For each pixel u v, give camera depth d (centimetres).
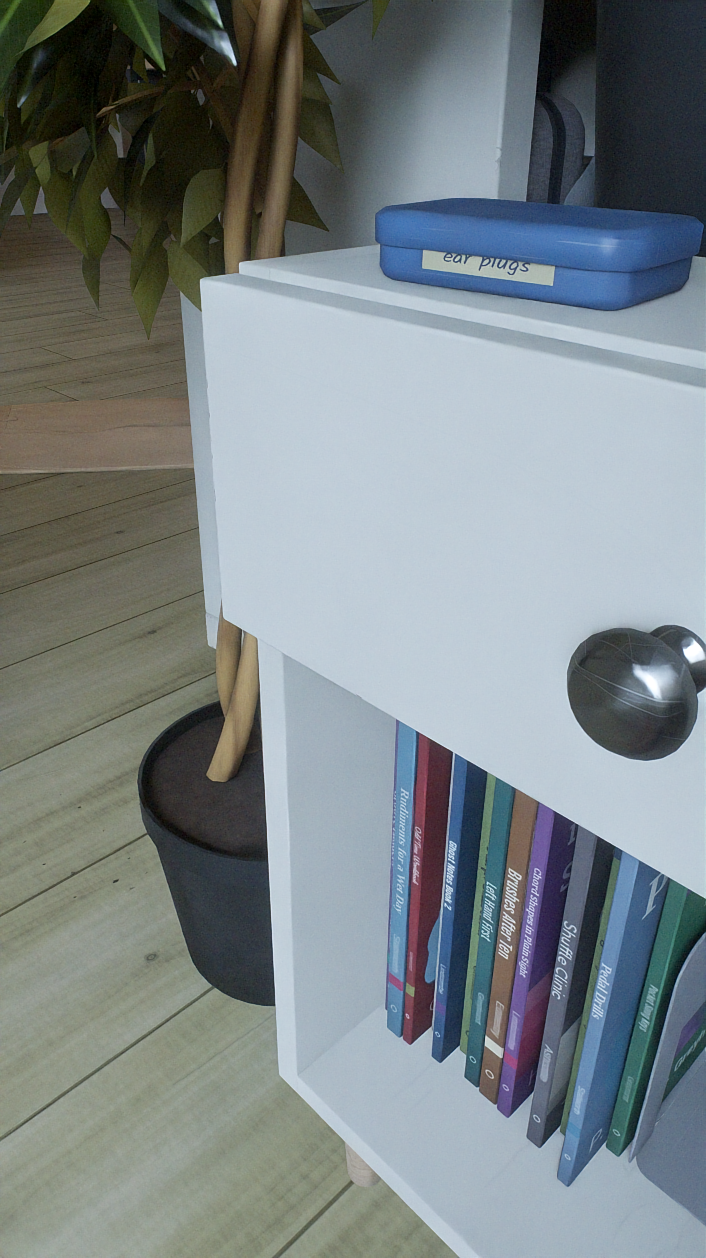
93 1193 61.8
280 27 48.0
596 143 40.5
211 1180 62.6
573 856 42.4
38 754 102.6
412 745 47.4
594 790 28.2
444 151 74.3
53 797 96.3
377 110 76.7
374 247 38.4
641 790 26.8
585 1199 50.3
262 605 37.8
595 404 23.6
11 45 33.6
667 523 23.3
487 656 29.5
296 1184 62.5
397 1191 52.0
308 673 43.4
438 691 31.8
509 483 26.5
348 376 29.6
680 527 23.1
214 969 73.7
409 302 29.4
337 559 33.2
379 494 30.5
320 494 32.7
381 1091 55.6
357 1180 62.1
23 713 109.3
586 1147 50.1
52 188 59.8
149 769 73.9
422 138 75.1
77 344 268.6
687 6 33.2
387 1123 53.9
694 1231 49.0
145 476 177.1
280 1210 61.0
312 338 30.2
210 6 37.3
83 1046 71.3
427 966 55.9
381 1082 56.1
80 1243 59.1
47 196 59.9
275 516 35.0
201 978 76.9
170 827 68.3
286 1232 59.8
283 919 50.5
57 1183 62.3
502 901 47.5
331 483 32.0
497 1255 47.8
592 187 66.6
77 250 426.8
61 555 146.5
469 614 29.4
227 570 38.7
